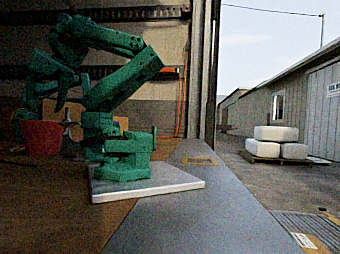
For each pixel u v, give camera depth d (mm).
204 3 1378
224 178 333
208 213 195
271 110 7121
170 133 1426
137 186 240
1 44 1585
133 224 167
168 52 1409
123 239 145
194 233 157
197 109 1412
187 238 150
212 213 195
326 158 4041
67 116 453
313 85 4598
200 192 257
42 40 1536
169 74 1387
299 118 5241
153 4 1411
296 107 5440
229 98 15460
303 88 5143
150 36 1422
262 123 8032
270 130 3269
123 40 266
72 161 418
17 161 393
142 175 271
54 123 463
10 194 220
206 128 1363
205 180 316
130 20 1434
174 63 1406
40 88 531
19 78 1571
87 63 1493
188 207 208
